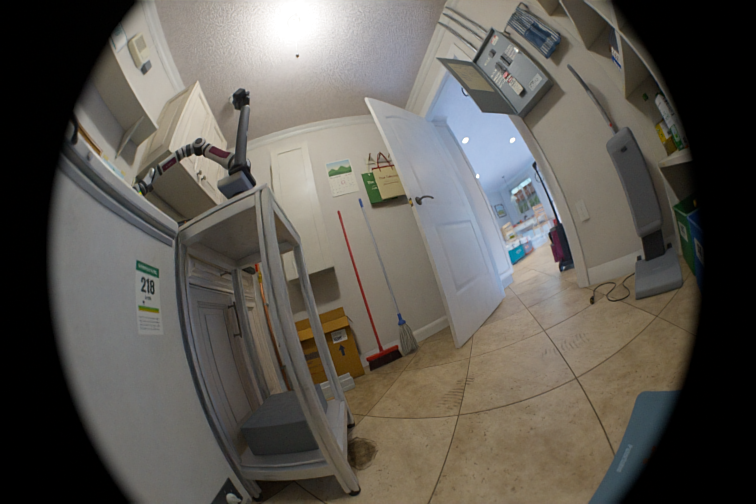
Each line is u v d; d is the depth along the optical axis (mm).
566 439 163
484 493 185
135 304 157
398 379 1035
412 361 1236
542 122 748
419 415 621
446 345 1257
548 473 125
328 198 1773
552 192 854
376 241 1767
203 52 550
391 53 1332
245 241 646
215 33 484
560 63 402
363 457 462
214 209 412
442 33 1088
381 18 946
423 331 1645
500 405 451
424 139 1693
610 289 455
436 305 1741
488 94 854
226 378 510
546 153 814
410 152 1460
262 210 440
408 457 413
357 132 2044
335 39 1057
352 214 1782
